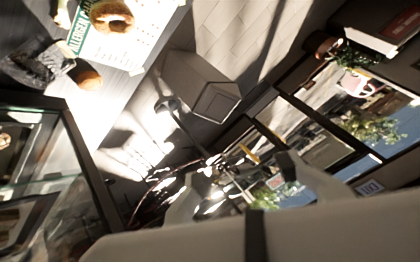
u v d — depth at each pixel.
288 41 2.765
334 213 0.074
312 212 0.078
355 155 3.038
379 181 2.853
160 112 2.265
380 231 0.065
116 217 0.317
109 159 2.516
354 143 3.062
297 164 0.109
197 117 3.044
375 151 2.942
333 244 0.066
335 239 0.067
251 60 2.588
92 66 0.476
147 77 1.746
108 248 0.099
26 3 0.321
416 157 2.647
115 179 3.090
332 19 2.877
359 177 3.004
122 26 0.413
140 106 2.018
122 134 2.235
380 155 2.875
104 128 0.689
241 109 3.944
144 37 0.494
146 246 0.092
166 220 0.109
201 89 1.421
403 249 0.059
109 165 2.644
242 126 4.187
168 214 0.112
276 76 3.608
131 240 0.098
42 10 0.340
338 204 0.077
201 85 1.412
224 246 0.079
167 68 1.690
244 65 2.587
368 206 0.072
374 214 0.069
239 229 0.082
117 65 0.514
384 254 0.060
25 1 0.319
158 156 3.406
